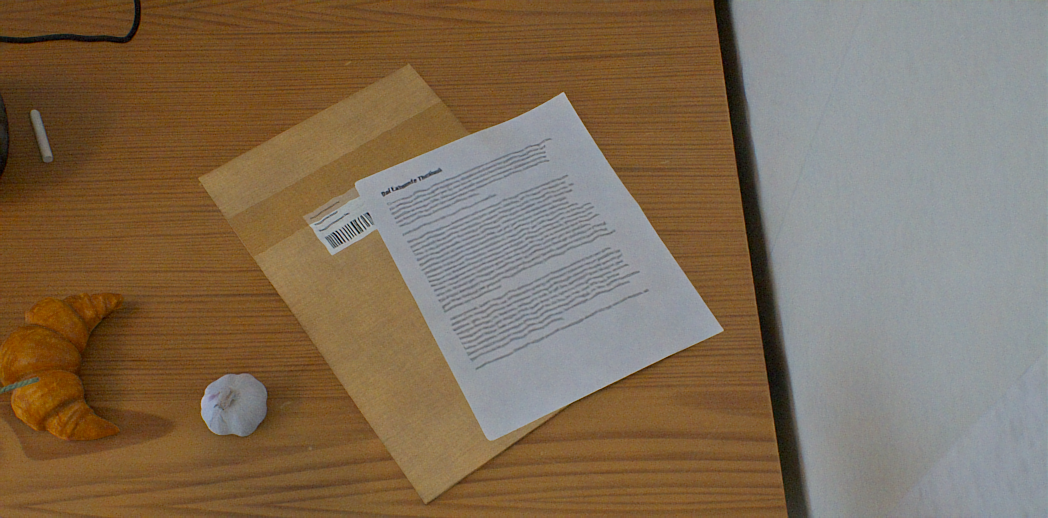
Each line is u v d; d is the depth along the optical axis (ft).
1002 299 1.521
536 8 3.442
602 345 2.794
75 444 2.690
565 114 3.196
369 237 2.983
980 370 1.601
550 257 2.933
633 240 2.974
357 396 2.732
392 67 3.323
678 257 2.946
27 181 3.119
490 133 3.170
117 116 3.239
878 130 2.049
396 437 2.672
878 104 2.047
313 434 2.693
